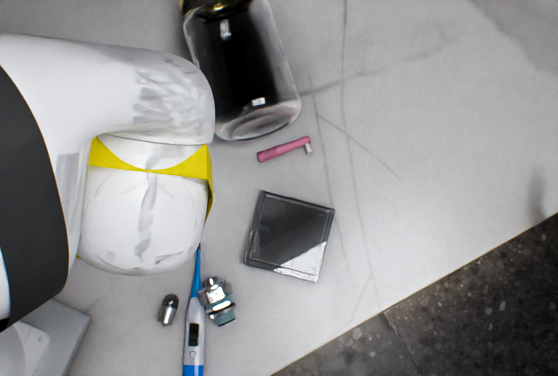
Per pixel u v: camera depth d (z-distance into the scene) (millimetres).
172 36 739
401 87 724
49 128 271
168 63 343
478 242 690
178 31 740
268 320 678
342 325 676
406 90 723
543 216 695
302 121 718
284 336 675
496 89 722
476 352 1594
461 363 1590
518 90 721
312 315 679
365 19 739
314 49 734
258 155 699
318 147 712
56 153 275
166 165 348
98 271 690
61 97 276
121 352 675
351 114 719
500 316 1609
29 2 749
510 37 733
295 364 1595
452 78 725
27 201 268
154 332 678
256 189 705
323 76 727
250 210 700
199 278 679
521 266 1631
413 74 726
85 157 296
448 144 711
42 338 660
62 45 295
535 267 1630
